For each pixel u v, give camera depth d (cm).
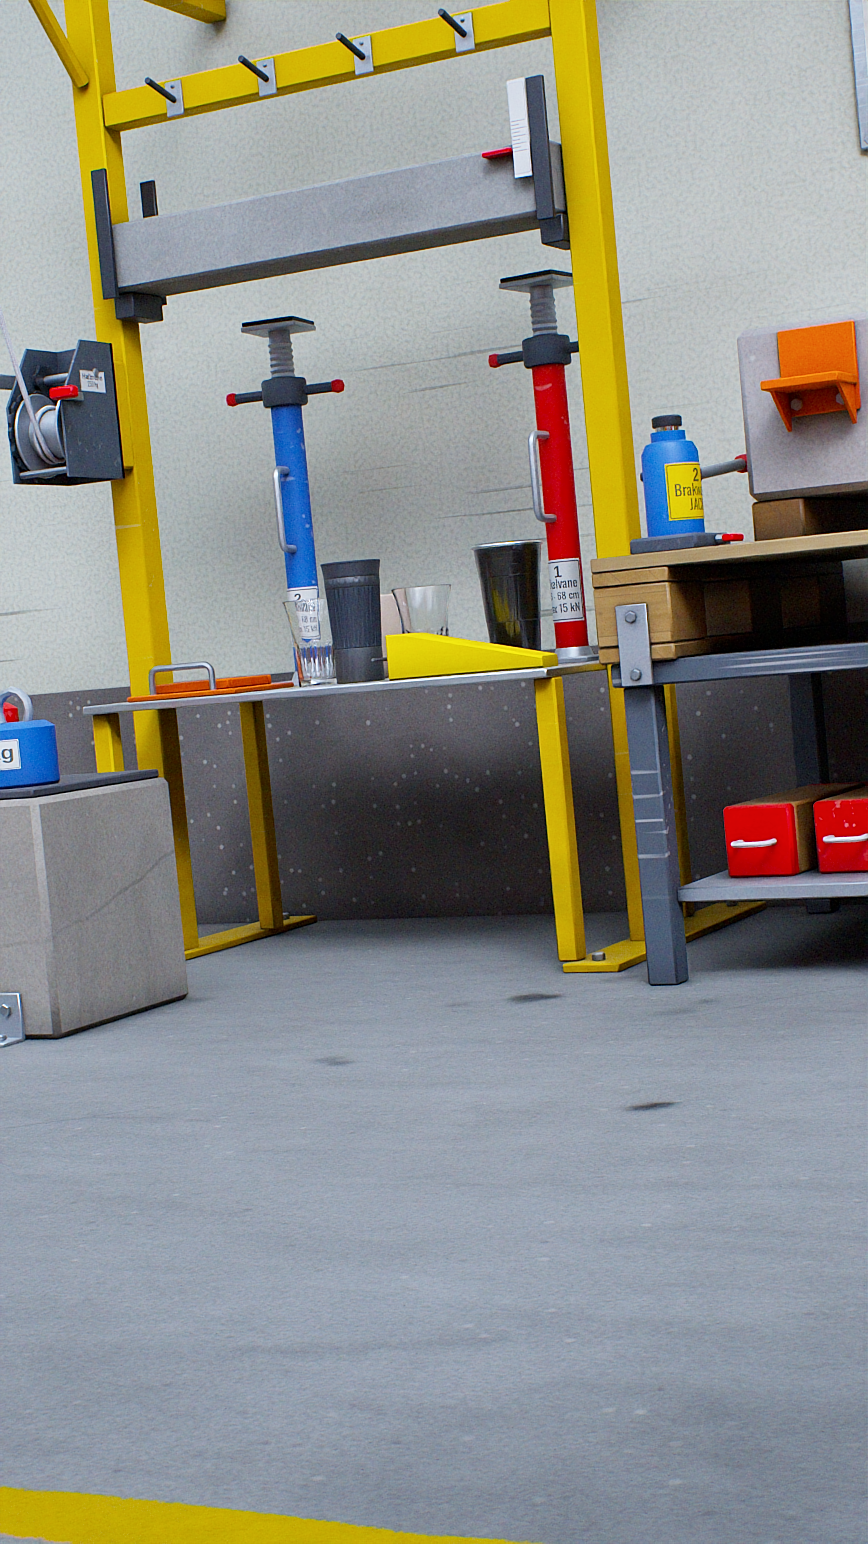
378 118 372.6
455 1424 132.3
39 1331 159.0
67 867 290.3
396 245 328.7
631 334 356.1
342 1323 154.3
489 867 375.1
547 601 366.5
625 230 355.1
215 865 399.2
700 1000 272.8
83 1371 148.9
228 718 395.4
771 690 350.7
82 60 349.3
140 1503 124.3
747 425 299.2
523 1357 143.5
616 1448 126.1
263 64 335.0
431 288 371.0
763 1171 185.9
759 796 353.1
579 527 362.9
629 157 353.7
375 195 325.4
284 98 380.1
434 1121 217.2
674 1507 116.9
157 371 396.0
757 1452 123.6
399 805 381.7
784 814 287.5
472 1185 190.2
